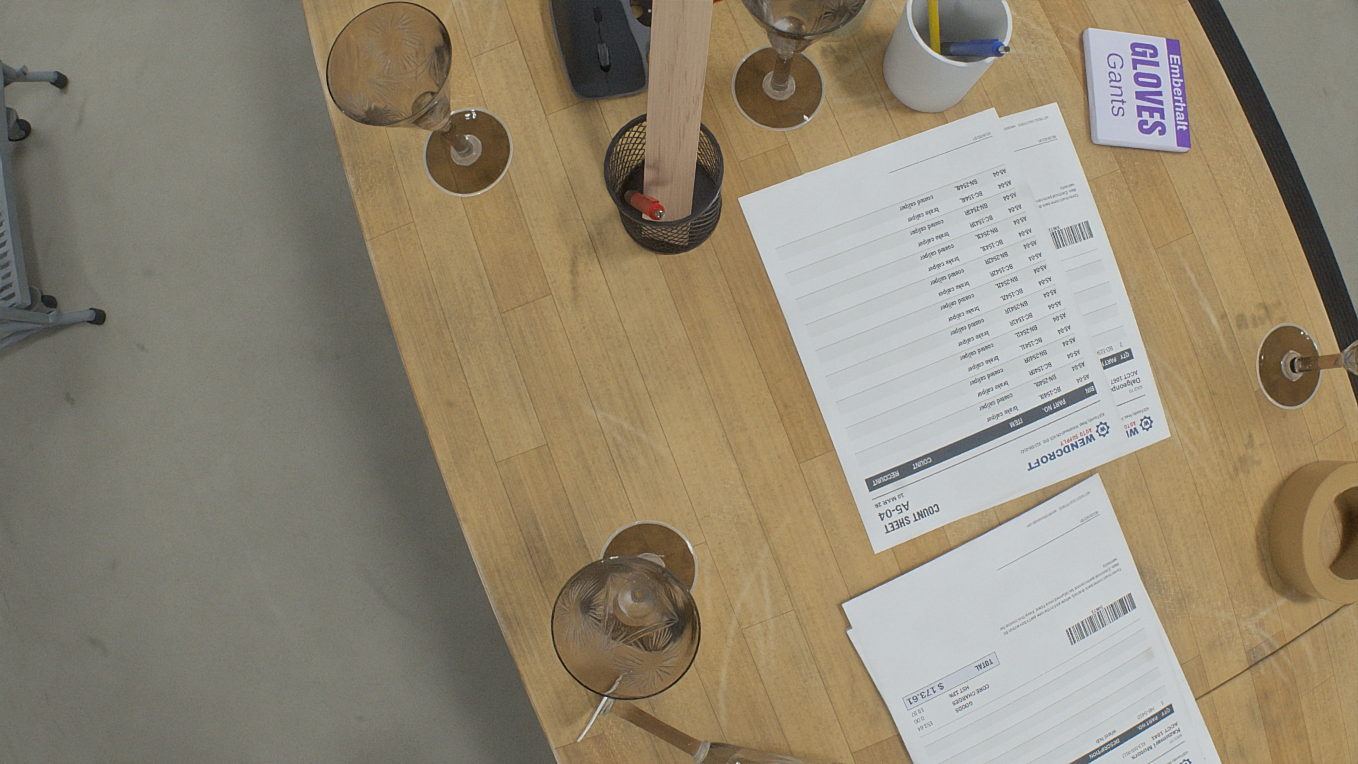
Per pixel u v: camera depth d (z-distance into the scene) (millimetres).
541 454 619
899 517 609
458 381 627
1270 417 617
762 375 626
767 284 634
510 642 600
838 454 616
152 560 1535
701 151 604
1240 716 583
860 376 623
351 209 1628
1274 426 615
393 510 1550
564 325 632
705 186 643
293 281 1610
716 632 601
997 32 579
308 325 1598
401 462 1562
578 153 649
